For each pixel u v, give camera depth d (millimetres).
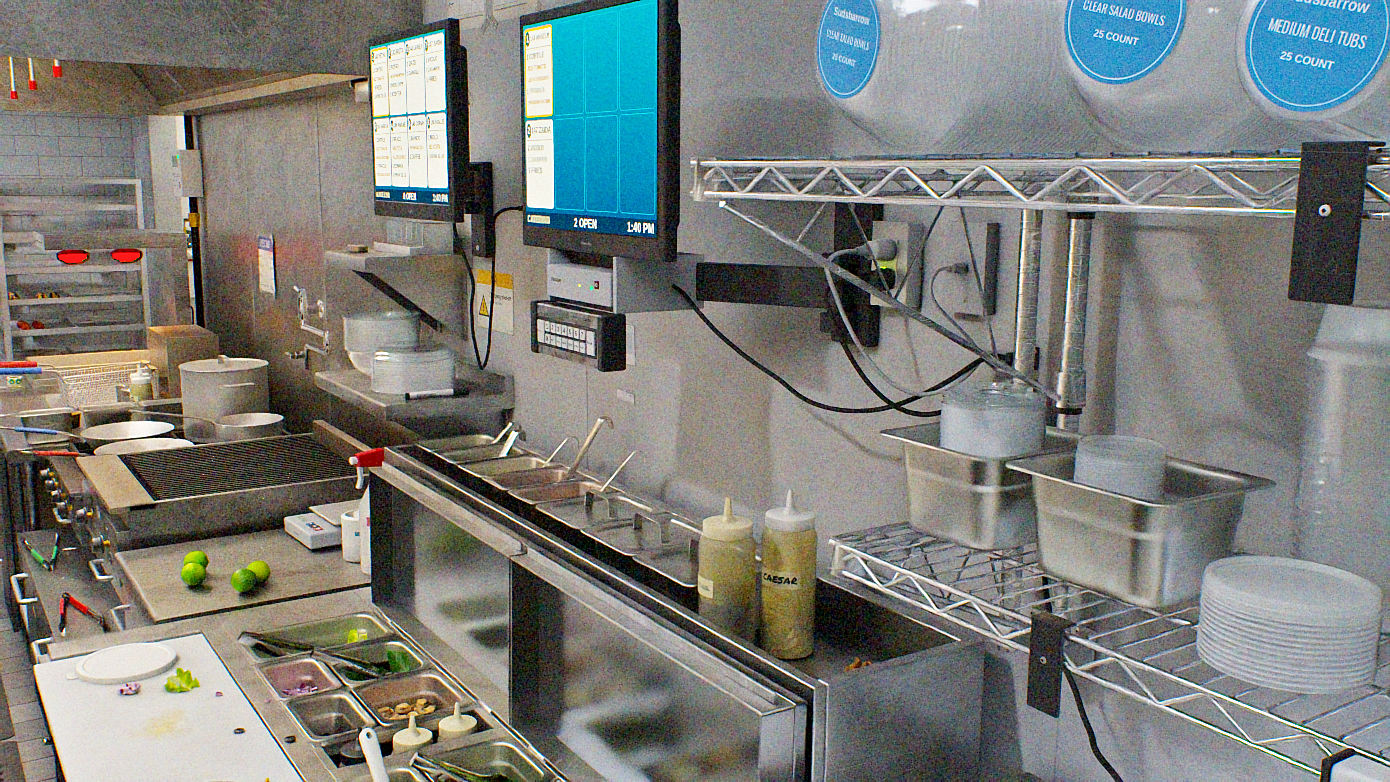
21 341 6531
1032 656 1004
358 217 3583
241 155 4685
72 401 4679
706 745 1544
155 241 4988
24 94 5024
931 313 1627
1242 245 1245
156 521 2926
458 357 3031
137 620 2698
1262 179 1221
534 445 2705
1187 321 1305
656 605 1678
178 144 6806
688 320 2131
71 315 6643
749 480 2017
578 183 1811
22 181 5927
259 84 3907
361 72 2967
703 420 2119
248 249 4715
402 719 1985
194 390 3892
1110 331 1389
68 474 3593
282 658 2230
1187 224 1295
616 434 2385
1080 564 1061
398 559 2482
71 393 4674
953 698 1523
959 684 1525
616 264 1729
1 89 4978
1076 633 1464
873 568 1773
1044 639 992
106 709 2019
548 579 1792
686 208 2105
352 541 2770
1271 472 1240
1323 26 654
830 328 1713
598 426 2284
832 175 1152
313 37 2894
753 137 1926
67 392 4548
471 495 2210
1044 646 992
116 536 2884
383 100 2478
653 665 1642
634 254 1694
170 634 2345
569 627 1847
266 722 1975
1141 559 1008
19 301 6018
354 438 3449
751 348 1980
